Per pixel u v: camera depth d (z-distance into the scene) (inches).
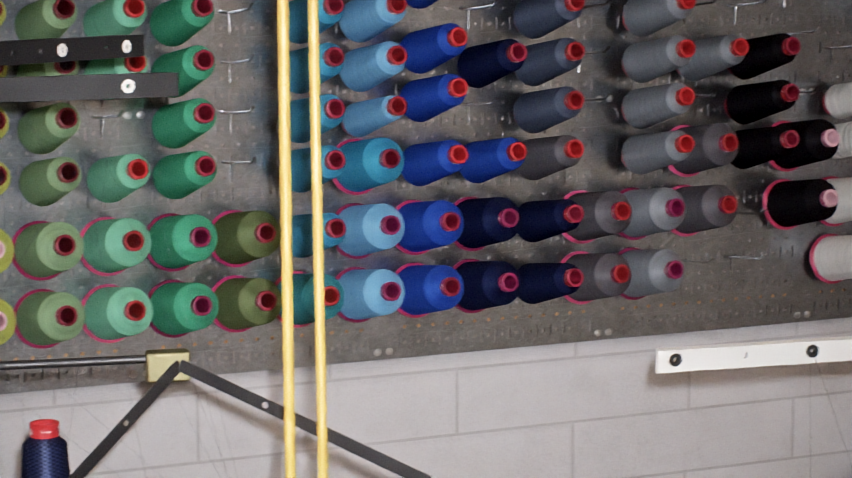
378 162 126.56
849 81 147.05
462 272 133.90
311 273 131.26
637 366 143.23
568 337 139.72
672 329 143.14
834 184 144.97
